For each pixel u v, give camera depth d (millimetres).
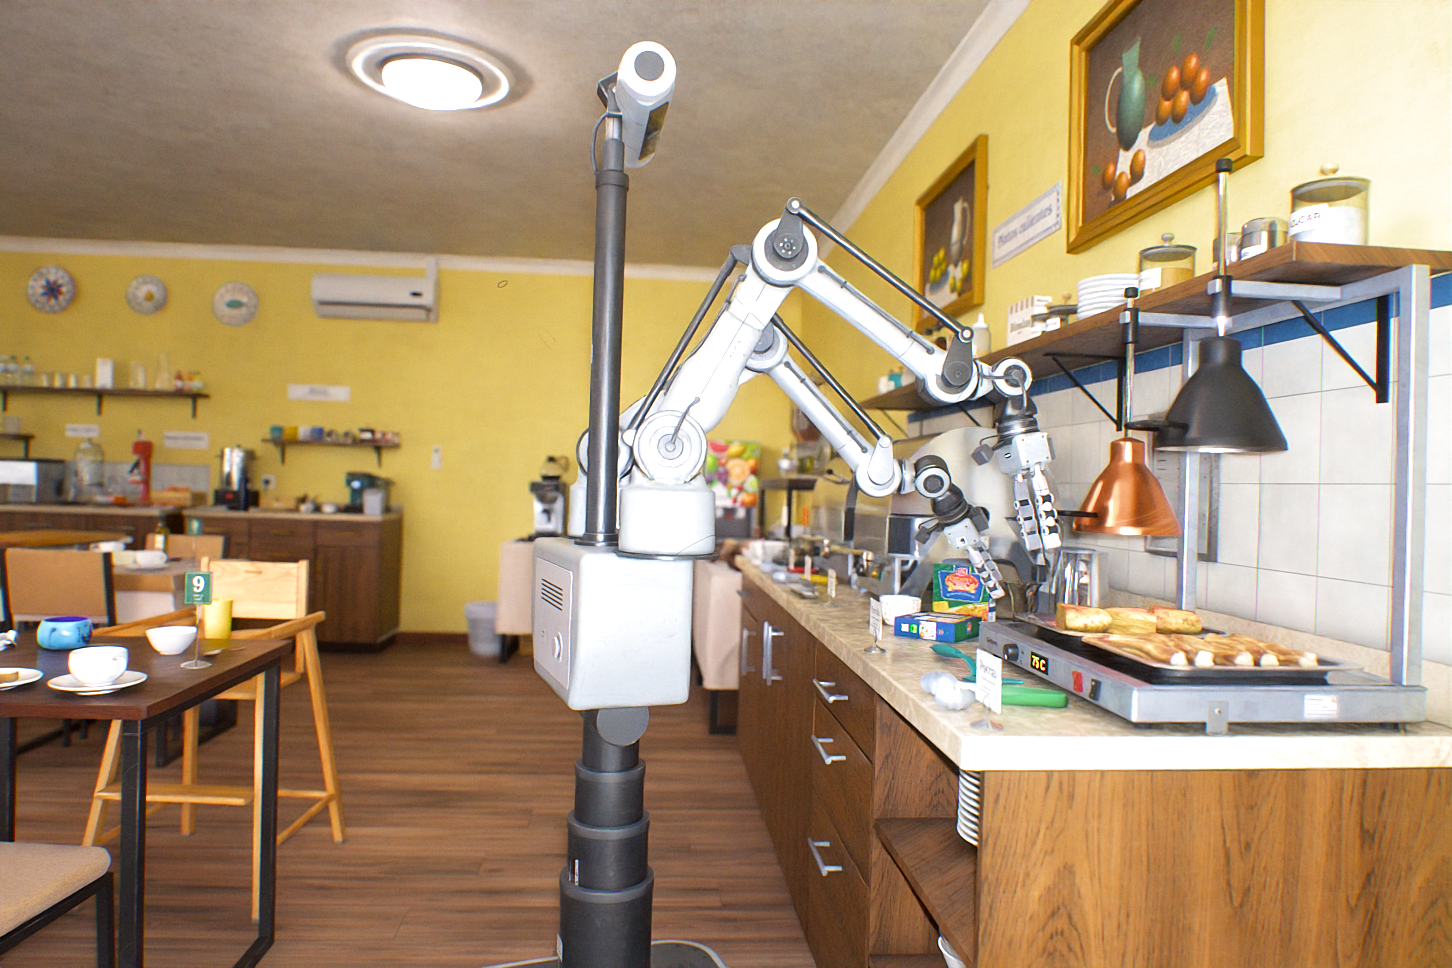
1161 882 1121
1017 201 2818
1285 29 1616
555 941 2354
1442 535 1259
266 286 6468
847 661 1730
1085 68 2350
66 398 6351
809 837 2203
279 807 3222
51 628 2035
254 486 6451
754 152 4305
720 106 3788
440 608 6550
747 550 3732
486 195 5084
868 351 4685
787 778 2551
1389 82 1378
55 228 5999
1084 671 1270
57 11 3099
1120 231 2181
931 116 3687
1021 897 1106
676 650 1459
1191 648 1255
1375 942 1144
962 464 2265
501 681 5370
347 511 6086
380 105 3869
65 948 2207
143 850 1653
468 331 6580
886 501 2292
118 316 6383
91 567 3403
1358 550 1412
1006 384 1472
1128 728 1163
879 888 1622
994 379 1465
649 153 1737
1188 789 1125
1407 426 1186
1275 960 1133
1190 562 1681
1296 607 1545
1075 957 1111
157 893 2524
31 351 6333
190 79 3642
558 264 6596
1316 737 1141
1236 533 1713
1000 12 2914
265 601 2829
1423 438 1181
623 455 1743
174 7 3065
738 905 2594
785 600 2496
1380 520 1370
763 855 2956
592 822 1563
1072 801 1112
